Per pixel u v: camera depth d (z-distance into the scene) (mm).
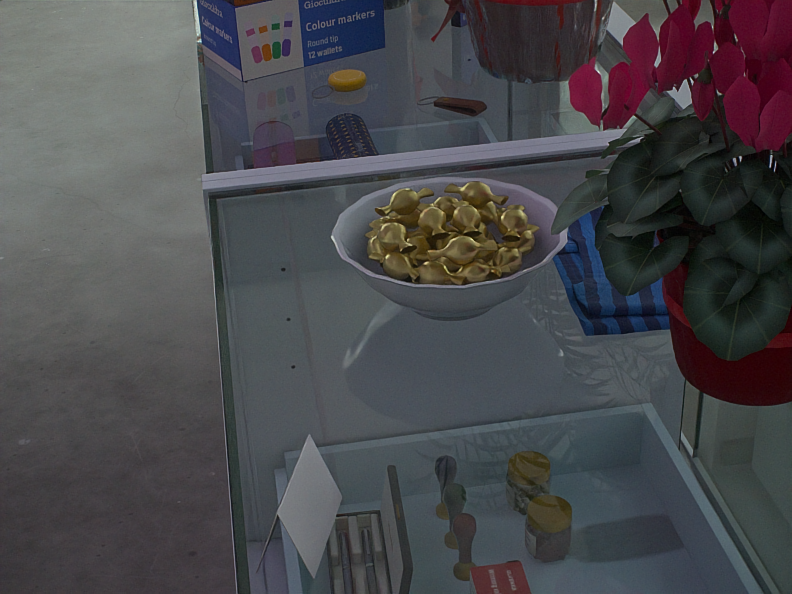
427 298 996
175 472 2419
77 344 2835
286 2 1550
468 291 982
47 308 2979
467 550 1368
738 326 815
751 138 752
